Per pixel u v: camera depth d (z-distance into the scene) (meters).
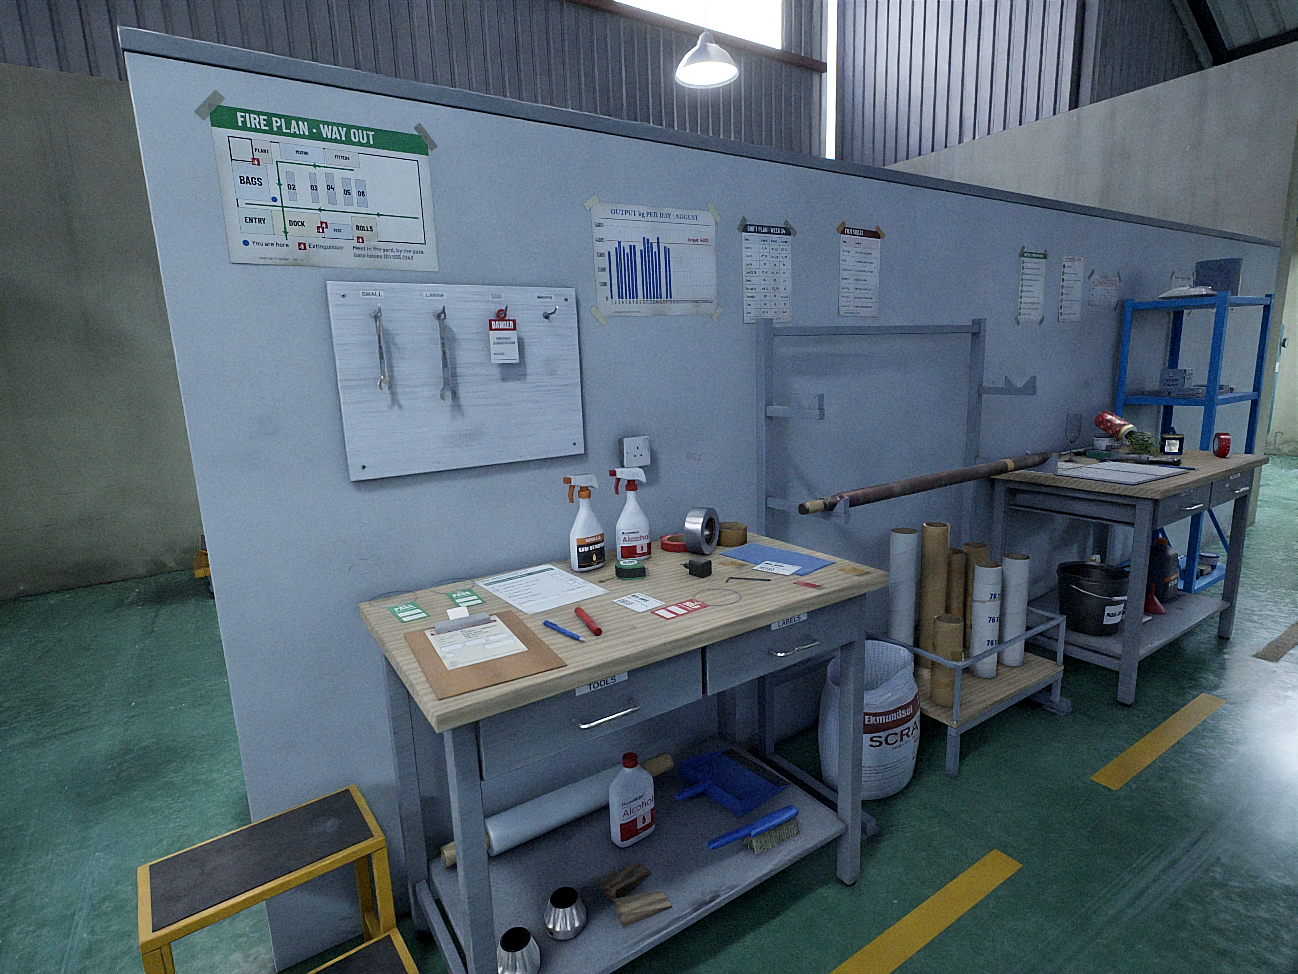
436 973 1.601
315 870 1.353
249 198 1.375
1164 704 2.663
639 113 6.619
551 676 1.164
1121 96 5.305
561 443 1.818
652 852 1.701
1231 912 1.693
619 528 1.784
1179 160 5.056
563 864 1.672
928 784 2.226
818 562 1.732
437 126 1.554
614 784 1.710
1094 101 5.981
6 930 1.774
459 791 1.138
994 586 2.442
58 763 2.532
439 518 1.681
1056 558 3.491
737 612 1.422
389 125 1.499
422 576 1.678
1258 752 2.337
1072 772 2.263
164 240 1.310
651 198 1.888
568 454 1.834
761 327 2.072
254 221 1.384
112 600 4.351
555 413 1.796
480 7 5.685
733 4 7.034
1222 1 6.329
